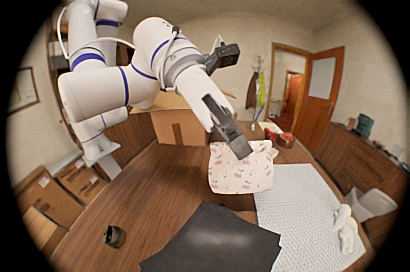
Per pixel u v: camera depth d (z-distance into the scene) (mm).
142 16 812
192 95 117
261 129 676
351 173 454
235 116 2225
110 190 236
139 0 450
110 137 998
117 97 139
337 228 79
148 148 488
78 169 564
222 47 123
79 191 522
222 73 1810
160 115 438
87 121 298
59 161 397
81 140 290
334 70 688
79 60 63
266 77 1672
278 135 479
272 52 1357
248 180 158
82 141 294
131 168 347
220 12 1035
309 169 294
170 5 745
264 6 700
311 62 1123
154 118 452
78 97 71
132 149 1413
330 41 558
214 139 559
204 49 1585
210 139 560
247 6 794
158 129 483
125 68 138
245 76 1758
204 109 118
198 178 318
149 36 100
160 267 73
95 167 788
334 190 181
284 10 636
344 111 742
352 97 554
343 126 697
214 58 135
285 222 160
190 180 310
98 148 367
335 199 152
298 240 111
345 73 557
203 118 121
